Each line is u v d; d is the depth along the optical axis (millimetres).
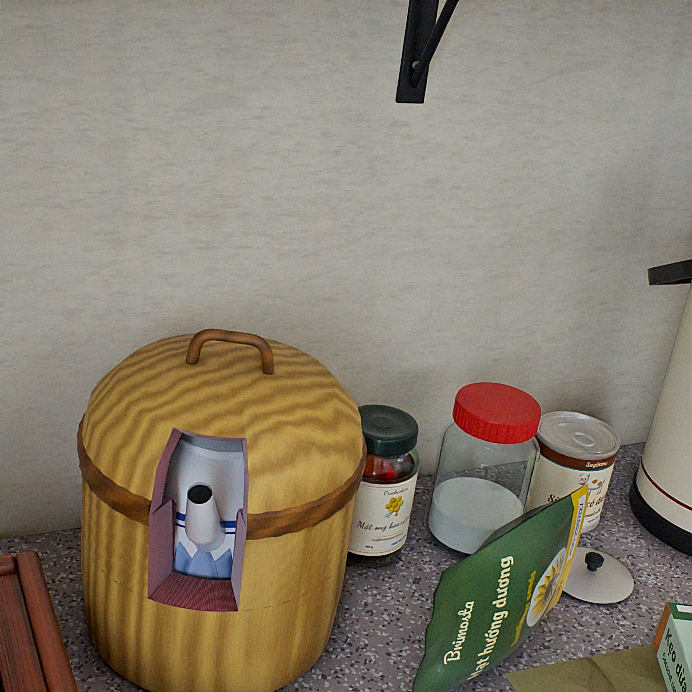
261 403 656
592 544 921
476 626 703
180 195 777
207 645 670
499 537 742
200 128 761
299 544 658
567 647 795
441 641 688
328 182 824
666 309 1044
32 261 753
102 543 671
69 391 812
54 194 738
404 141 835
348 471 676
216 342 724
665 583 882
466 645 708
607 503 984
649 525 946
